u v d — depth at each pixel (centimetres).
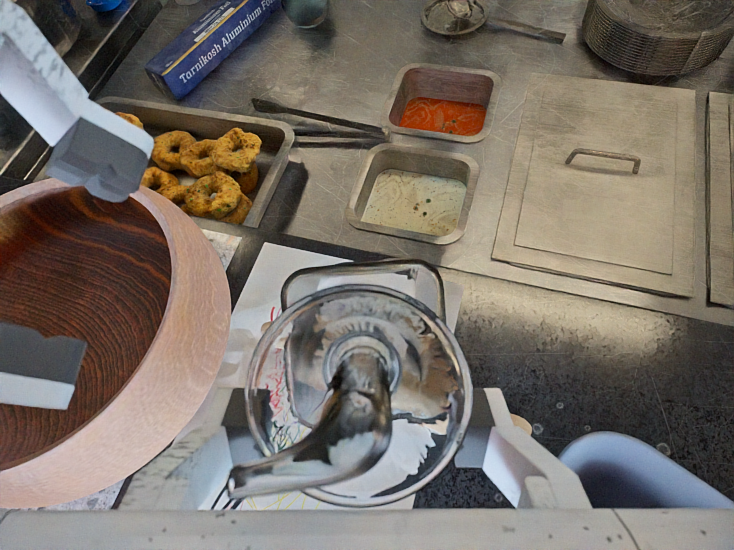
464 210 64.9
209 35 80.6
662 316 40.3
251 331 43.9
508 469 12.8
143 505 10.6
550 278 59.3
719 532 9.5
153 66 78.3
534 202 63.7
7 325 9.1
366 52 82.5
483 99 80.2
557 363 39.5
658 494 23.3
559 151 67.2
